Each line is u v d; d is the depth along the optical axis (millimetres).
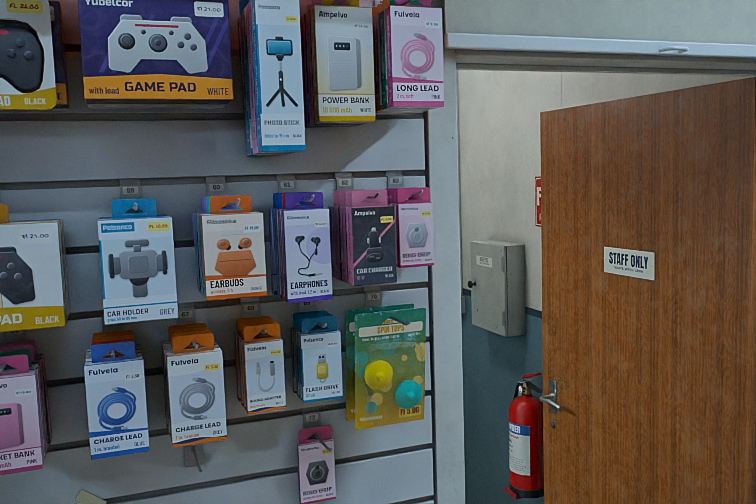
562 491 2562
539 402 2835
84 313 1115
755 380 1785
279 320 1210
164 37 981
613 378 2260
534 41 1300
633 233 2131
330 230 1207
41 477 1102
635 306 2144
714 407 1888
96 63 954
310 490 1229
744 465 1810
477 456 3525
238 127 1160
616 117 2166
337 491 1272
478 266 3176
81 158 1084
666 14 1405
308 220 1086
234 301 1194
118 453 1020
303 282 1091
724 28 1457
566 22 1329
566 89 2650
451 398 1333
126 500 1160
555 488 2602
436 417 1326
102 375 1004
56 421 1103
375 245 1107
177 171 1134
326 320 1158
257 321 1147
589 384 2376
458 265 1315
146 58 975
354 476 1281
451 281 1313
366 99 1101
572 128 2368
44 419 1034
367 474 1289
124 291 972
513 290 2990
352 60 1088
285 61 1010
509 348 3163
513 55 1318
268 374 1110
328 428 1237
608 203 2226
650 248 2069
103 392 1006
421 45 1104
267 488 1227
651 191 2050
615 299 2226
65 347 1099
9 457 954
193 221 1117
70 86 1071
